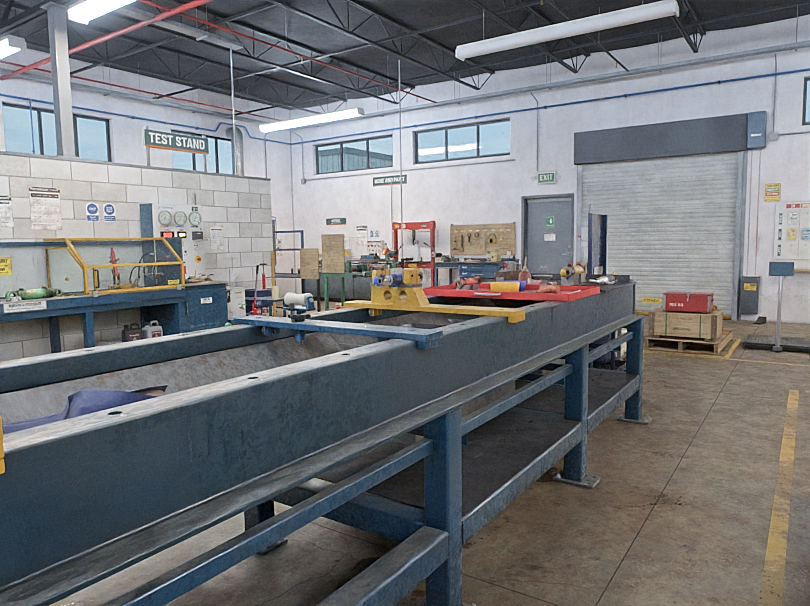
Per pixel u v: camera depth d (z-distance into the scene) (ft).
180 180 23.843
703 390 16.739
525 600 7.126
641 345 13.812
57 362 5.728
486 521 7.343
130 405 3.977
